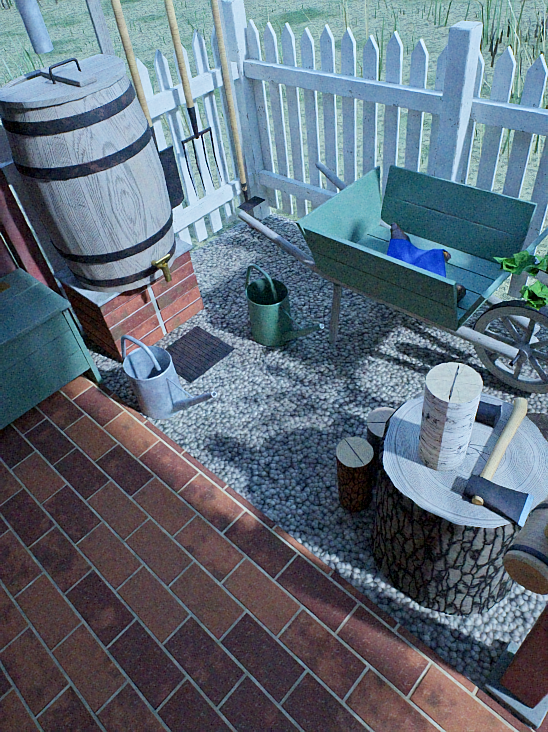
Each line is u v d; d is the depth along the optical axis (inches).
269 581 64.33
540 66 68.04
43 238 89.02
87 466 79.50
